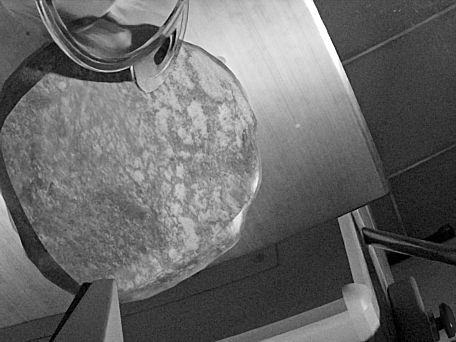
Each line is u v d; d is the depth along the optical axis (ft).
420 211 3.740
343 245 1.267
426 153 3.559
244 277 1.371
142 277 0.648
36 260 0.659
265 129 0.840
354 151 0.825
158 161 0.677
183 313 1.387
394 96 3.457
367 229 1.613
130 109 0.689
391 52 3.353
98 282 0.300
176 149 0.681
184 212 0.669
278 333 1.187
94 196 0.666
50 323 1.632
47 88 0.690
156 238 0.659
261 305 1.260
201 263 0.664
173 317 1.394
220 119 0.694
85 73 0.696
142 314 1.467
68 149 0.676
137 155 0.678
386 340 1.170
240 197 0.674
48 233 0.654
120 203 0.665
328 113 0.810
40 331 1.622
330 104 0.804
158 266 0.655
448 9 3.165
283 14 0.769
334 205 0.868
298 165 0.853
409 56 3.336
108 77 0.696
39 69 0.699
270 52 0.793
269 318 1.215
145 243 0.656
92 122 0.684
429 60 3.315
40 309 1.082
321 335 1.156
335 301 1.145
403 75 3.391
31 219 0.657
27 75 0.700
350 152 0.827
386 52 3.361
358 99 3.519
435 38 3.253
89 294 0.283
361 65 3.429
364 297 1.127
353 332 1.138
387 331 1.192
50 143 0.676
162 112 0.690
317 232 1.350
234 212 0.670
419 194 3.689
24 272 1.047
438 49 3.274
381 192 0.843
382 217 3.820
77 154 0.675
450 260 1.324
